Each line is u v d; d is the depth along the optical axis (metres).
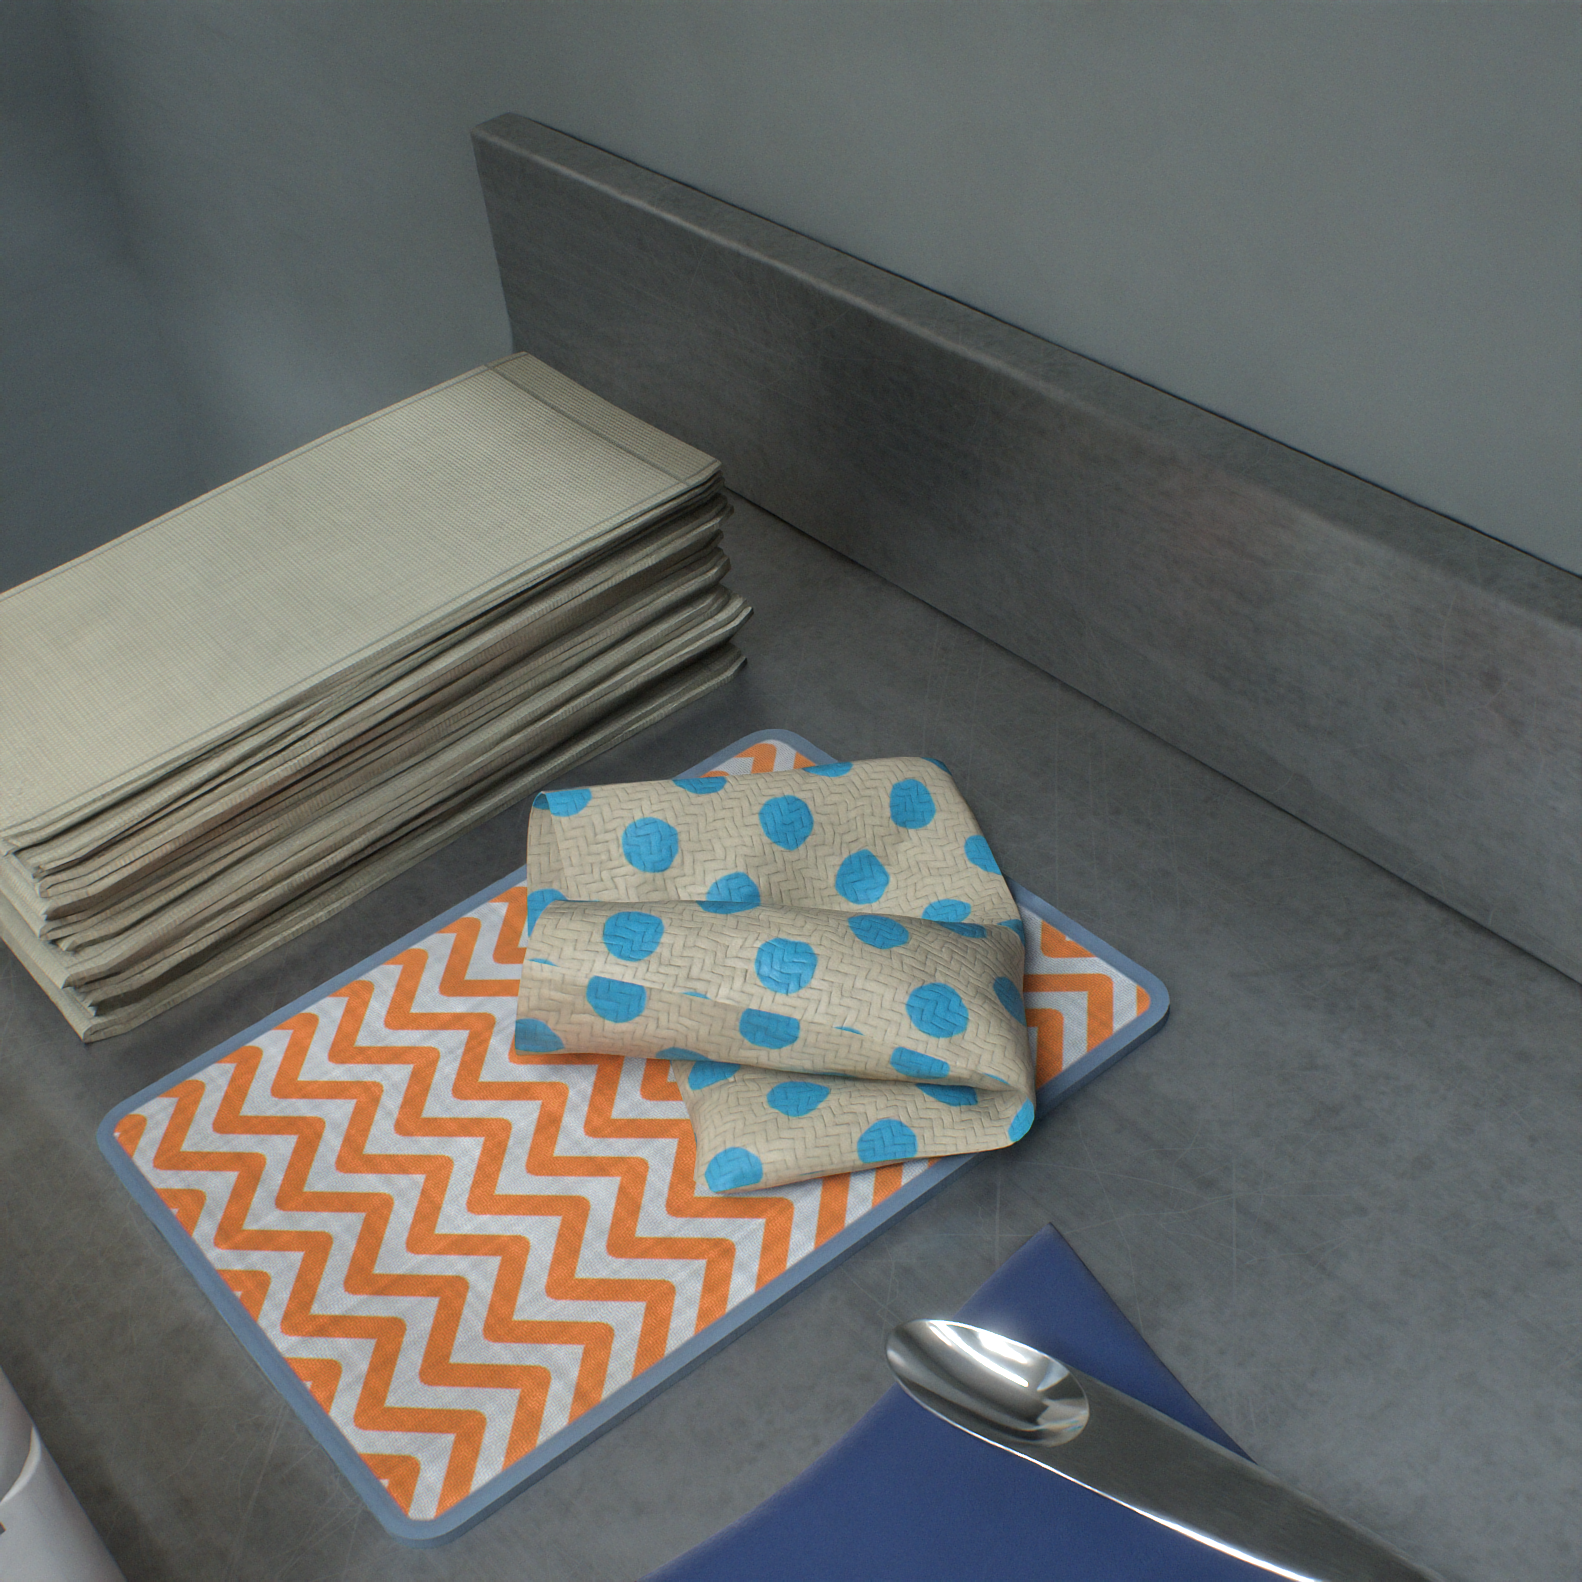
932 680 0.665
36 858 0.543
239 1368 0.493
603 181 0.737
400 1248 0.511
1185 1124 0.517
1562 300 0.472
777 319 0.685
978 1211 0.504
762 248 0.681
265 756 0.574
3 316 1.223
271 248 1.075
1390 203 0.498
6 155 1.184
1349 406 0.540
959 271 0.641
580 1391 0.474
